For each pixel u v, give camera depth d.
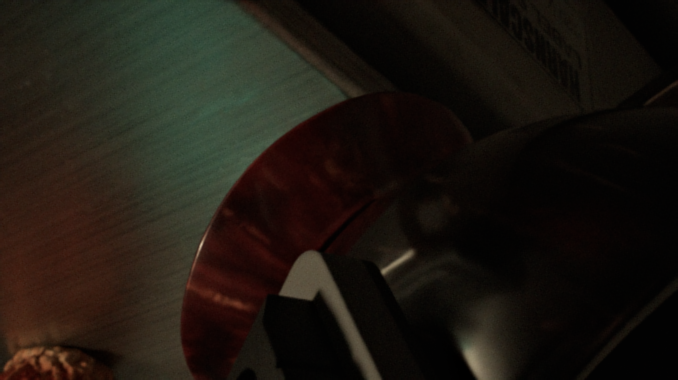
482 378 0.116
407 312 0.129
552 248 0.122
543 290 0.118
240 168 0.277
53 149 0.275
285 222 0.182
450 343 0.121
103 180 0.284
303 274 0.125
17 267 0.322
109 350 0.361
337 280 0.119
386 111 0.190
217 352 0.190
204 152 0.272
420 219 0.141
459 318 0.123
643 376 0.207
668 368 0.205
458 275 0.127
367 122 0.188
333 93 0.252
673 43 0.416
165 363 0.366
